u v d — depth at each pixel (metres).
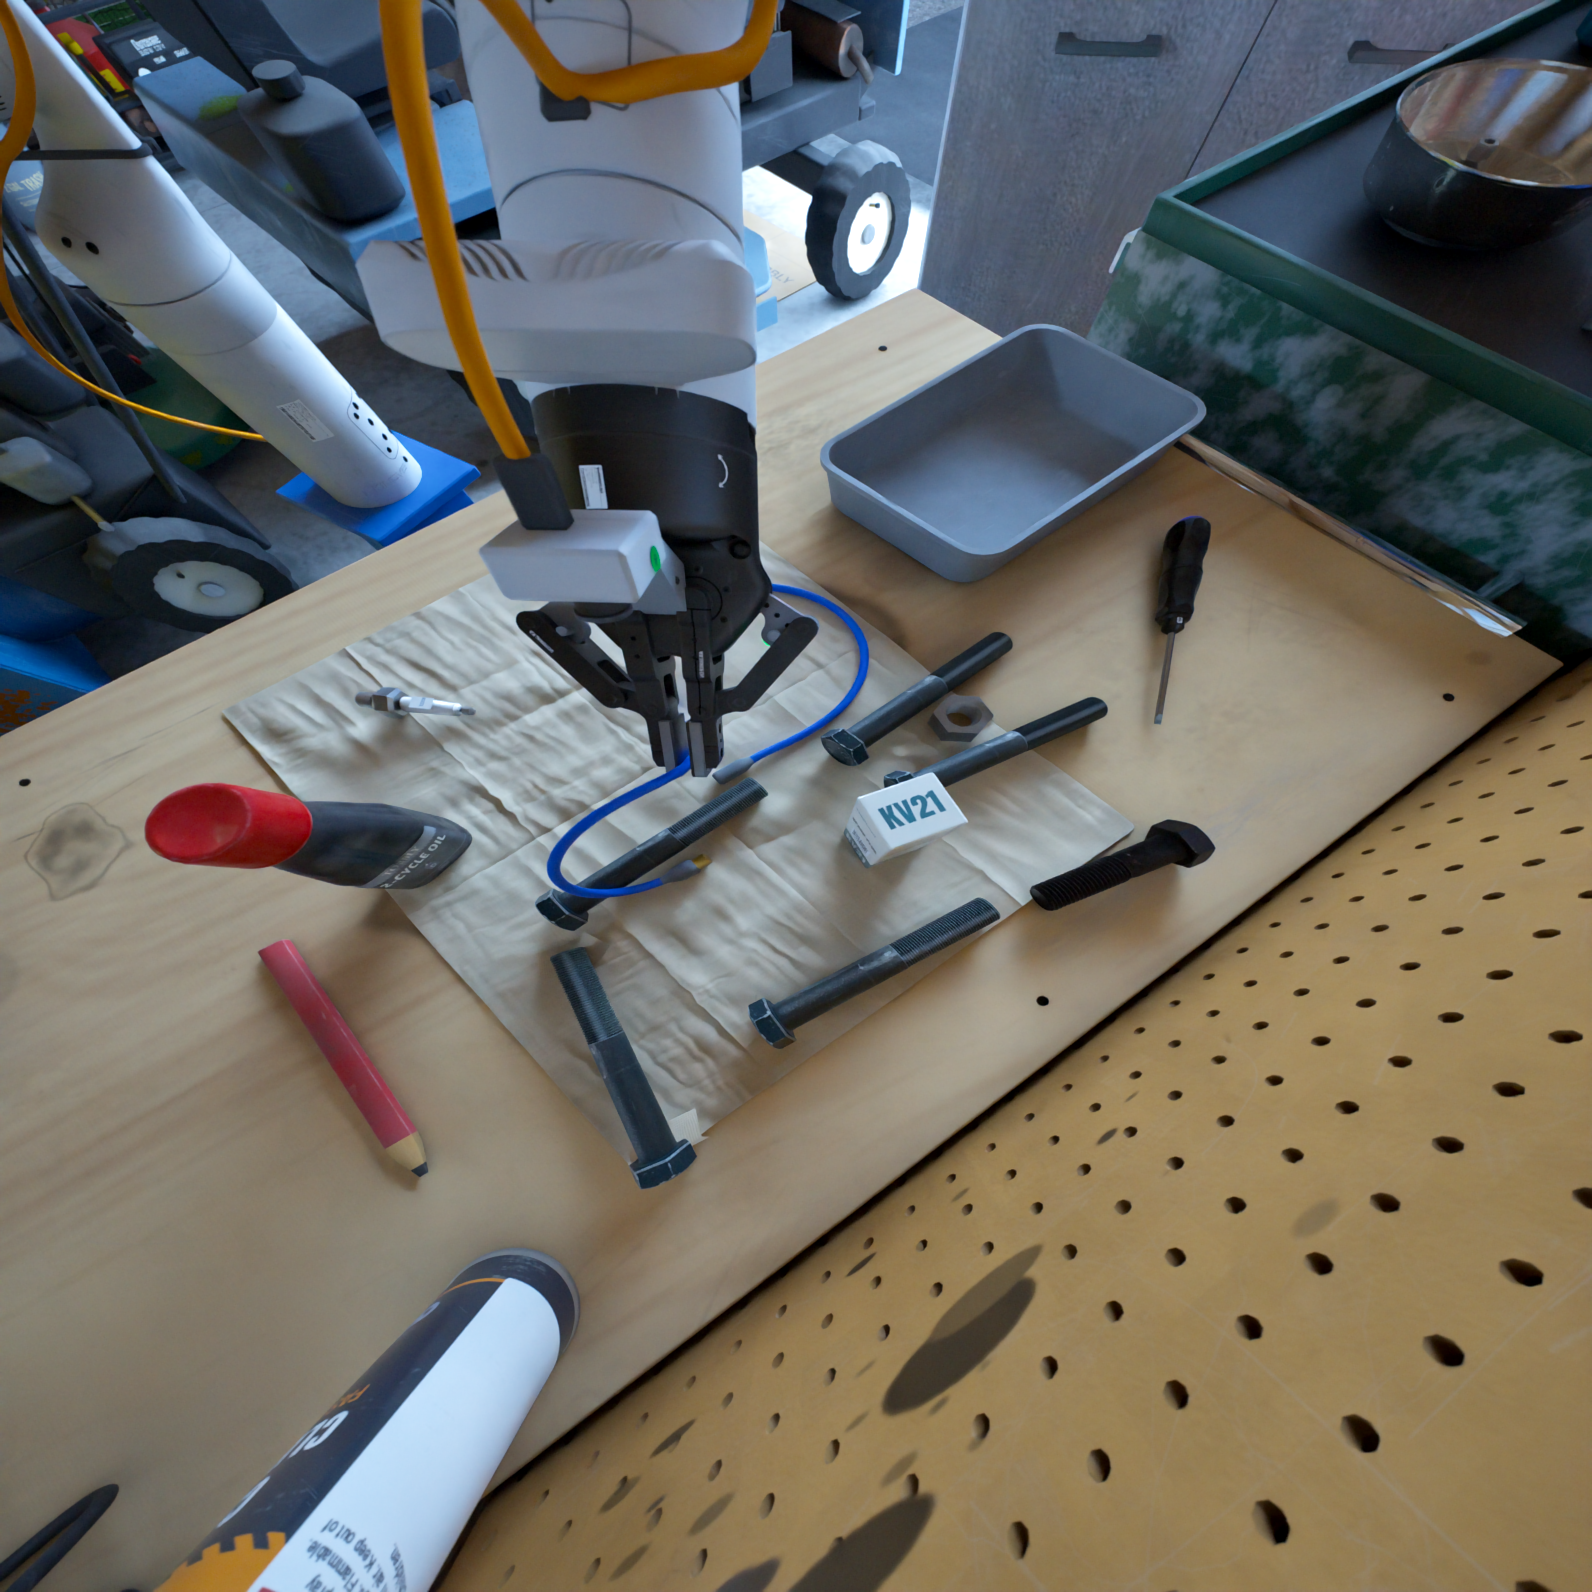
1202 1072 0.206
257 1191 0.258
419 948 0.288
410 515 0.499
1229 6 0.697
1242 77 0.753
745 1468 0.169
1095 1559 0.104
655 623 0.215
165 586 1.152
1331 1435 0.100
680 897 0.292
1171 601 0.320
